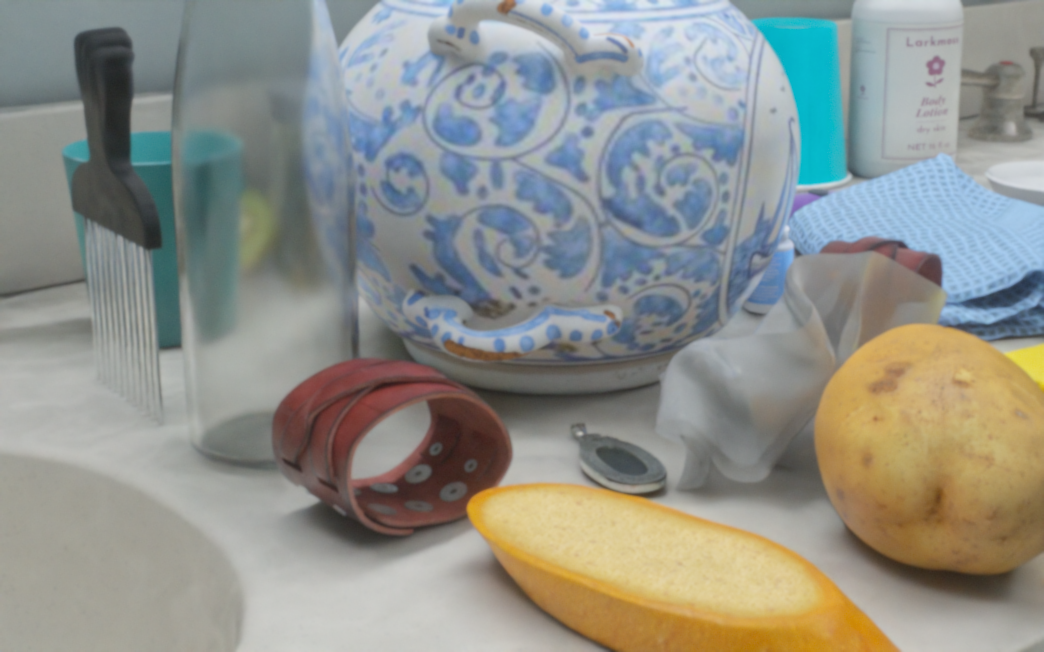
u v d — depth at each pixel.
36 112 0.792
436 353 0.682
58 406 0.653
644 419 0.646
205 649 0.539
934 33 1.049
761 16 1.159
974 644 0.471
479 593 0.498
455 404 0.568
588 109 0.602
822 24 1.081
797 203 0.926
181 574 0.556
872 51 1.062
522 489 0.529
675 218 0.618
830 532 0.544
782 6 1.172
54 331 0.749
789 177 0.667
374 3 0.934
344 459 0.512
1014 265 0.754
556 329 0.620
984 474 0.480
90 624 0.598
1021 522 0.479
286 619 0.481
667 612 0.450
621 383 0.673
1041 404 0.504
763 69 0.654
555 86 0.603
